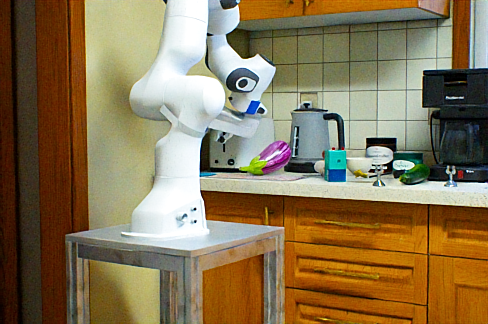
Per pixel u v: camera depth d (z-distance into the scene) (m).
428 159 2.648
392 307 2.154
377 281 2.181
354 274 2.162
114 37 2.344
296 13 2.547
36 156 2.408
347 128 2.817
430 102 2.283
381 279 2.172
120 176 2.388
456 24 2.575
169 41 1.857
